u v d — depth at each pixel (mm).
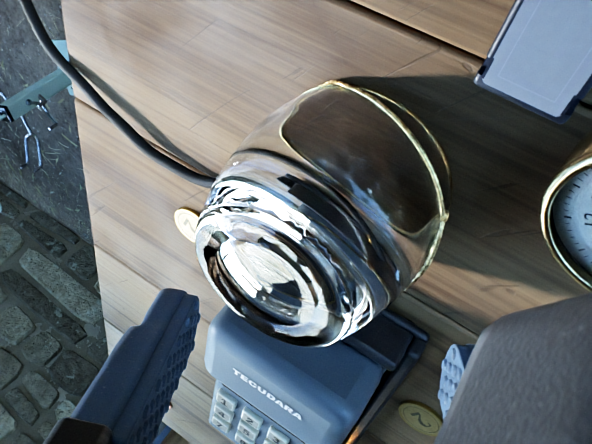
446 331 269
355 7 199
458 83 193
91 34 289
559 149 186
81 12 284
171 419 581
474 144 203
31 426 2181
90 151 359
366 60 208
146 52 274
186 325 147
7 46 2119
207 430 539
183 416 555
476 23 178
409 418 326
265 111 252
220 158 289
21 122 2406
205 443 565
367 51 205
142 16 261
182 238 357
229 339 270
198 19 242
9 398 2216
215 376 298
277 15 218
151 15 257
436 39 191
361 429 328
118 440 106
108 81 305
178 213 338
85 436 103
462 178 214
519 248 218
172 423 587
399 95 208
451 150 210
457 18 180
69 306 2502
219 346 274
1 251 2635
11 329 2399
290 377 260
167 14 251
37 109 2265
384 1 191
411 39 193
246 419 357
